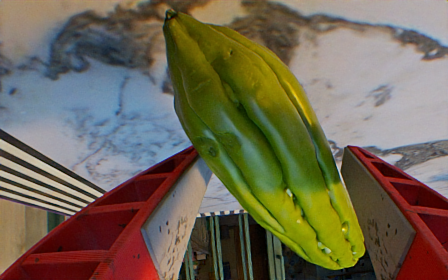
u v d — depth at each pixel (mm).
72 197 205
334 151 208
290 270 4769
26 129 76
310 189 70
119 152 145
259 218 82
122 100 91
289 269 4750
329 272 4665
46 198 181
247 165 55
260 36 71
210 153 53
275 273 850
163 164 60
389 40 73
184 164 58
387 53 81
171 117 121
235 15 58
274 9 57
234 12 57
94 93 78
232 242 7305
